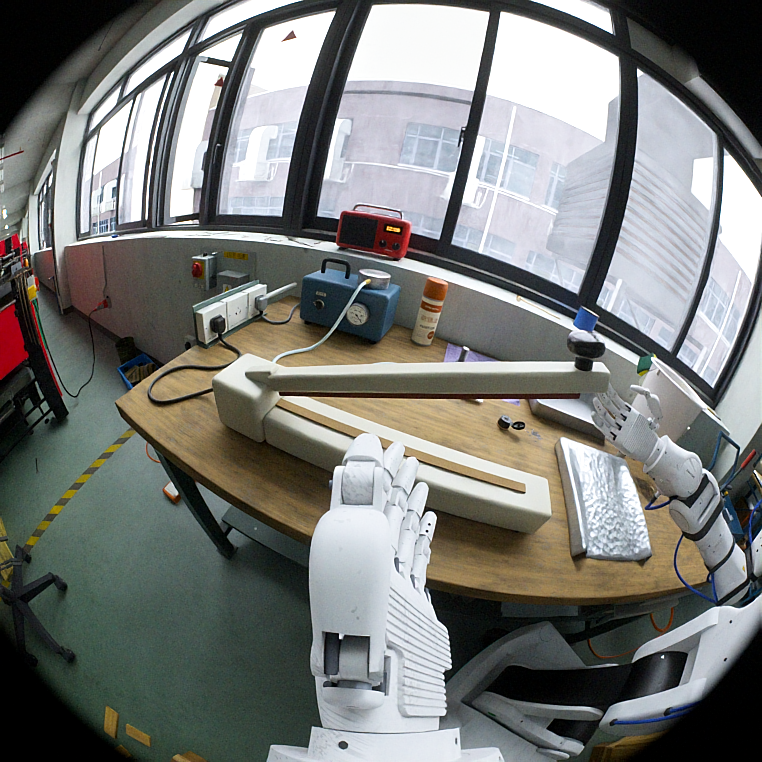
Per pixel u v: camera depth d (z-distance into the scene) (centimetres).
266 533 86.2
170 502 97.3
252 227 114.5
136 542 74.0
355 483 7.6
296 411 41.9
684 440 73.5
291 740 28.2
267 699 42.2
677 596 22.5
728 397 62.4
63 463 79.1
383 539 5.7
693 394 49.4
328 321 78.4
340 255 89.4
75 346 159.0
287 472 40.4
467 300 84.9
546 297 95.5
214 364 58.0
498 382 28.5
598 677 17.4
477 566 32.3
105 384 138.7
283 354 65.4
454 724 26.9
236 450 41.2
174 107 78.3
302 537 33.9
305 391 37.7
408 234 87.7
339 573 5.0
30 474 57.3
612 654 50.0
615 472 49.0
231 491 35.1
